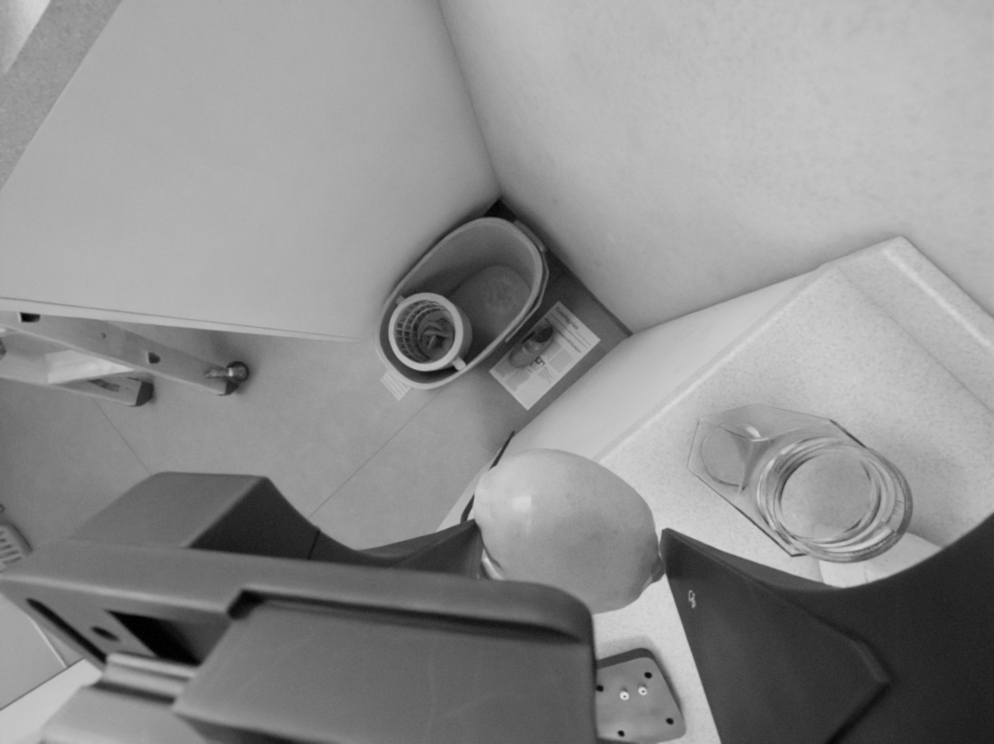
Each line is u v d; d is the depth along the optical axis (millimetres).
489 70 477
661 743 291
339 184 554
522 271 1017
